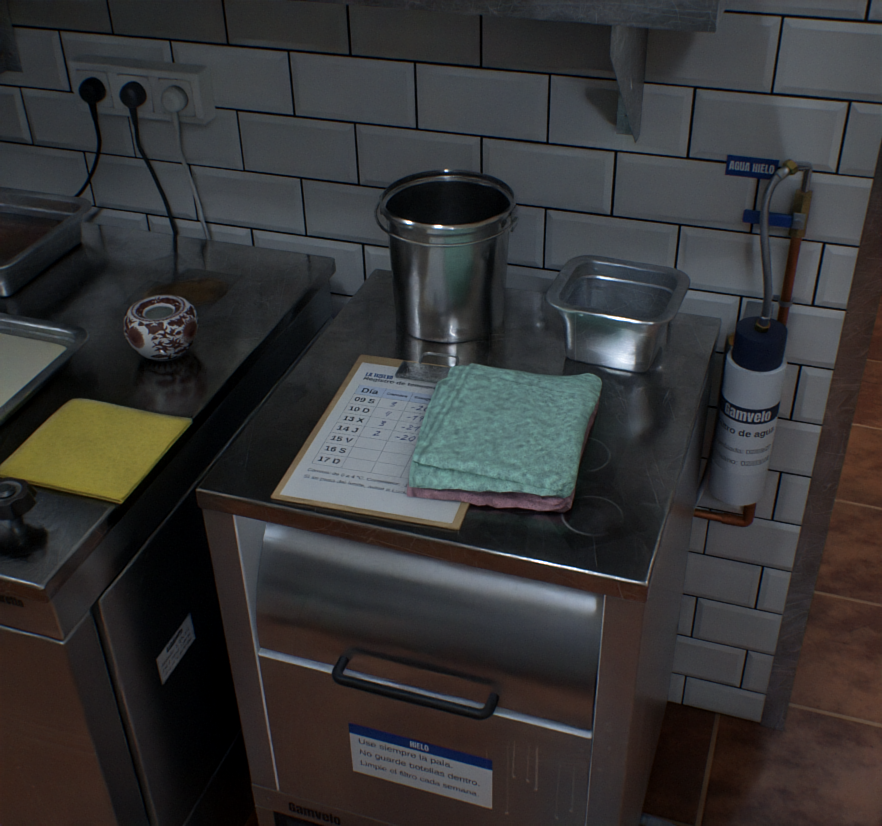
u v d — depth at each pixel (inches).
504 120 66.14
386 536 51.54
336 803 64.89
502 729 56.56
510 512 52.12
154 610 58.73
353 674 58.38
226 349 64.22
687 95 61.96
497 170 68.02
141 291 69.96
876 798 80.63
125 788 59.17
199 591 63.22
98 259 73.57
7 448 56.98
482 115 66.41
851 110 59.67
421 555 51.55
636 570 48.82
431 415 56.69
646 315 63.88
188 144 74.15
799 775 82.34
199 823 68.41
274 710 61.91
